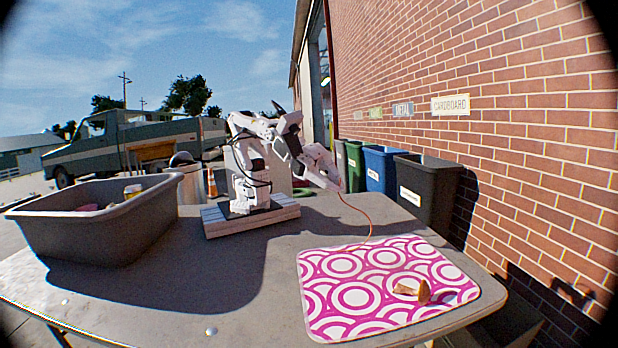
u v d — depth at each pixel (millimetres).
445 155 1330
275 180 2312
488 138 920
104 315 224
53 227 303
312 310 277
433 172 1051
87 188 613
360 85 2873
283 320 264
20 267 262
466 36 906
